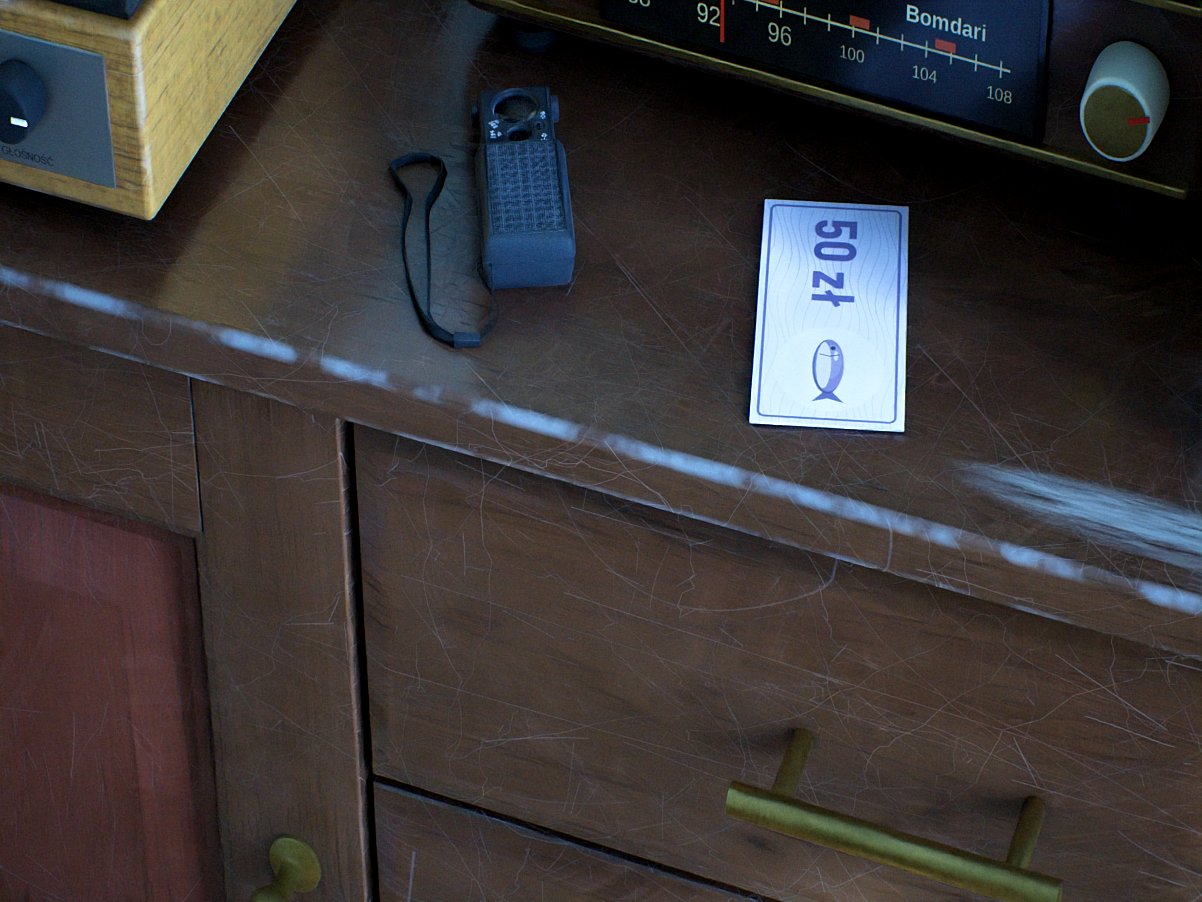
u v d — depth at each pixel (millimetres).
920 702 1359
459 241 1429
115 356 1430
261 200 1449
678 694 1405
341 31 1536
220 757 1524
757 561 1356
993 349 1377
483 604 1421
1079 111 1412
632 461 1340
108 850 1583
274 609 1466
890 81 1439
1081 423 1345
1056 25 1398
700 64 1482
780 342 1378
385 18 1543
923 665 1350
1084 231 1431
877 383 1360
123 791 1560
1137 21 1381
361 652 1474
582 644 1411
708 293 1403
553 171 1424
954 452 1334
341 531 1430
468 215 1441
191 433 1435
